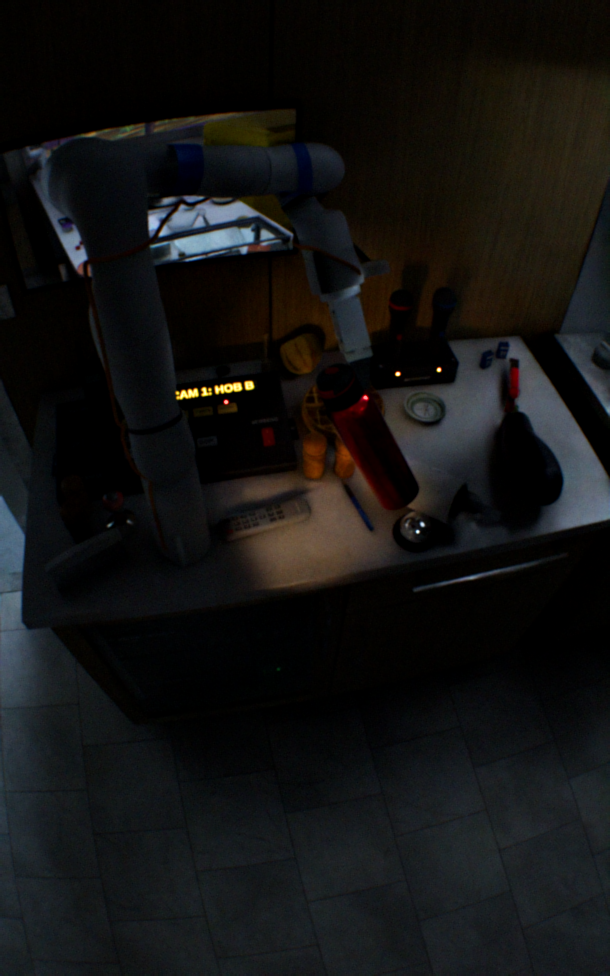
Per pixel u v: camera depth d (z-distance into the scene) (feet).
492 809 5.209
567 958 4.044
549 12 2.670
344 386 2.703
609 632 6.487
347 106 3.131
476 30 2.779
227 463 3.856
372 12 2.626
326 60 2.853
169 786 5.264
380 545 3.629
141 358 2.212
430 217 3.911
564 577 4.612
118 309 2.007
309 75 2.918
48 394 4.333
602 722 5.773
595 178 3.799
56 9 2.176
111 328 2.071
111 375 2.289
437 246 4.125
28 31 2.226
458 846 4.966
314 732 5.732
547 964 4.027
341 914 4.510
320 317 4.444
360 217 3.815
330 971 4.101
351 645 4.610
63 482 3.416
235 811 5.155
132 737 5.556
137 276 1.960
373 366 4.388
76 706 5.702
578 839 4.929
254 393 4.091
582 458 4.149
